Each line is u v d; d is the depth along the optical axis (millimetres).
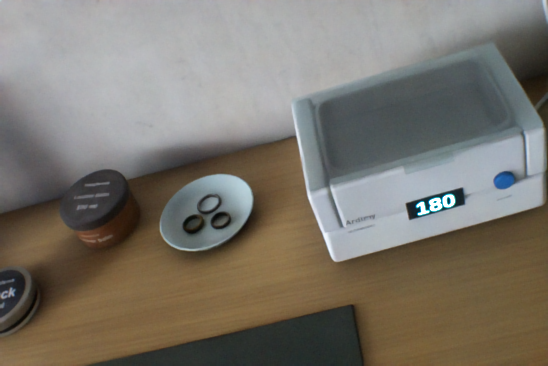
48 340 648
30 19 631
